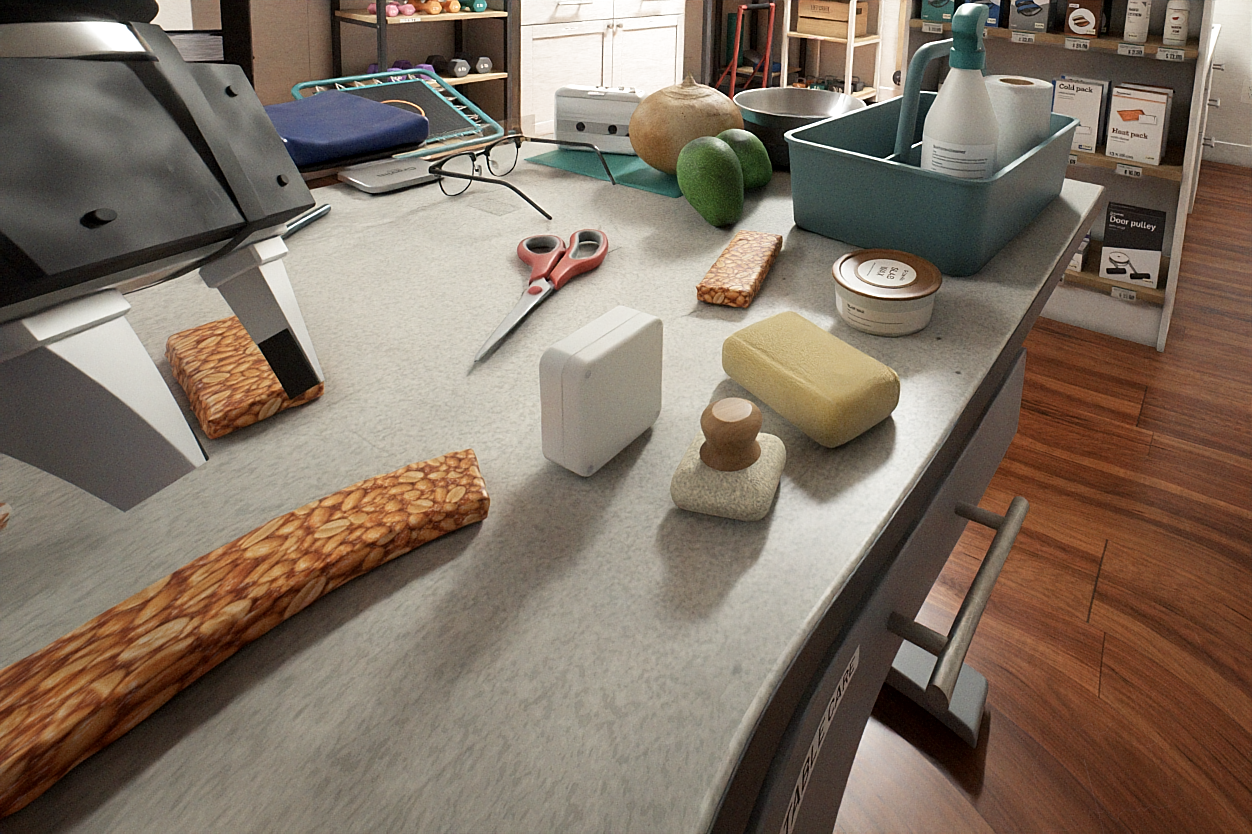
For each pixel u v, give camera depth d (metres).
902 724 0.943
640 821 0.243
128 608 0.306
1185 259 2.564
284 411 0.409
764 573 0.324
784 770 0.280
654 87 3.905
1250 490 1.397
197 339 0.451
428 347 0.483
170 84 0.332
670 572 0.320
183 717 0.287
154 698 0.288
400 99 2.480
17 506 0.379
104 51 0.311
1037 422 1.609
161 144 0.310
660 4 3.861
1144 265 1.963
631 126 0.842
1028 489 1.392
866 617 0.344
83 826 0.274
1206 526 1.299
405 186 0.768
